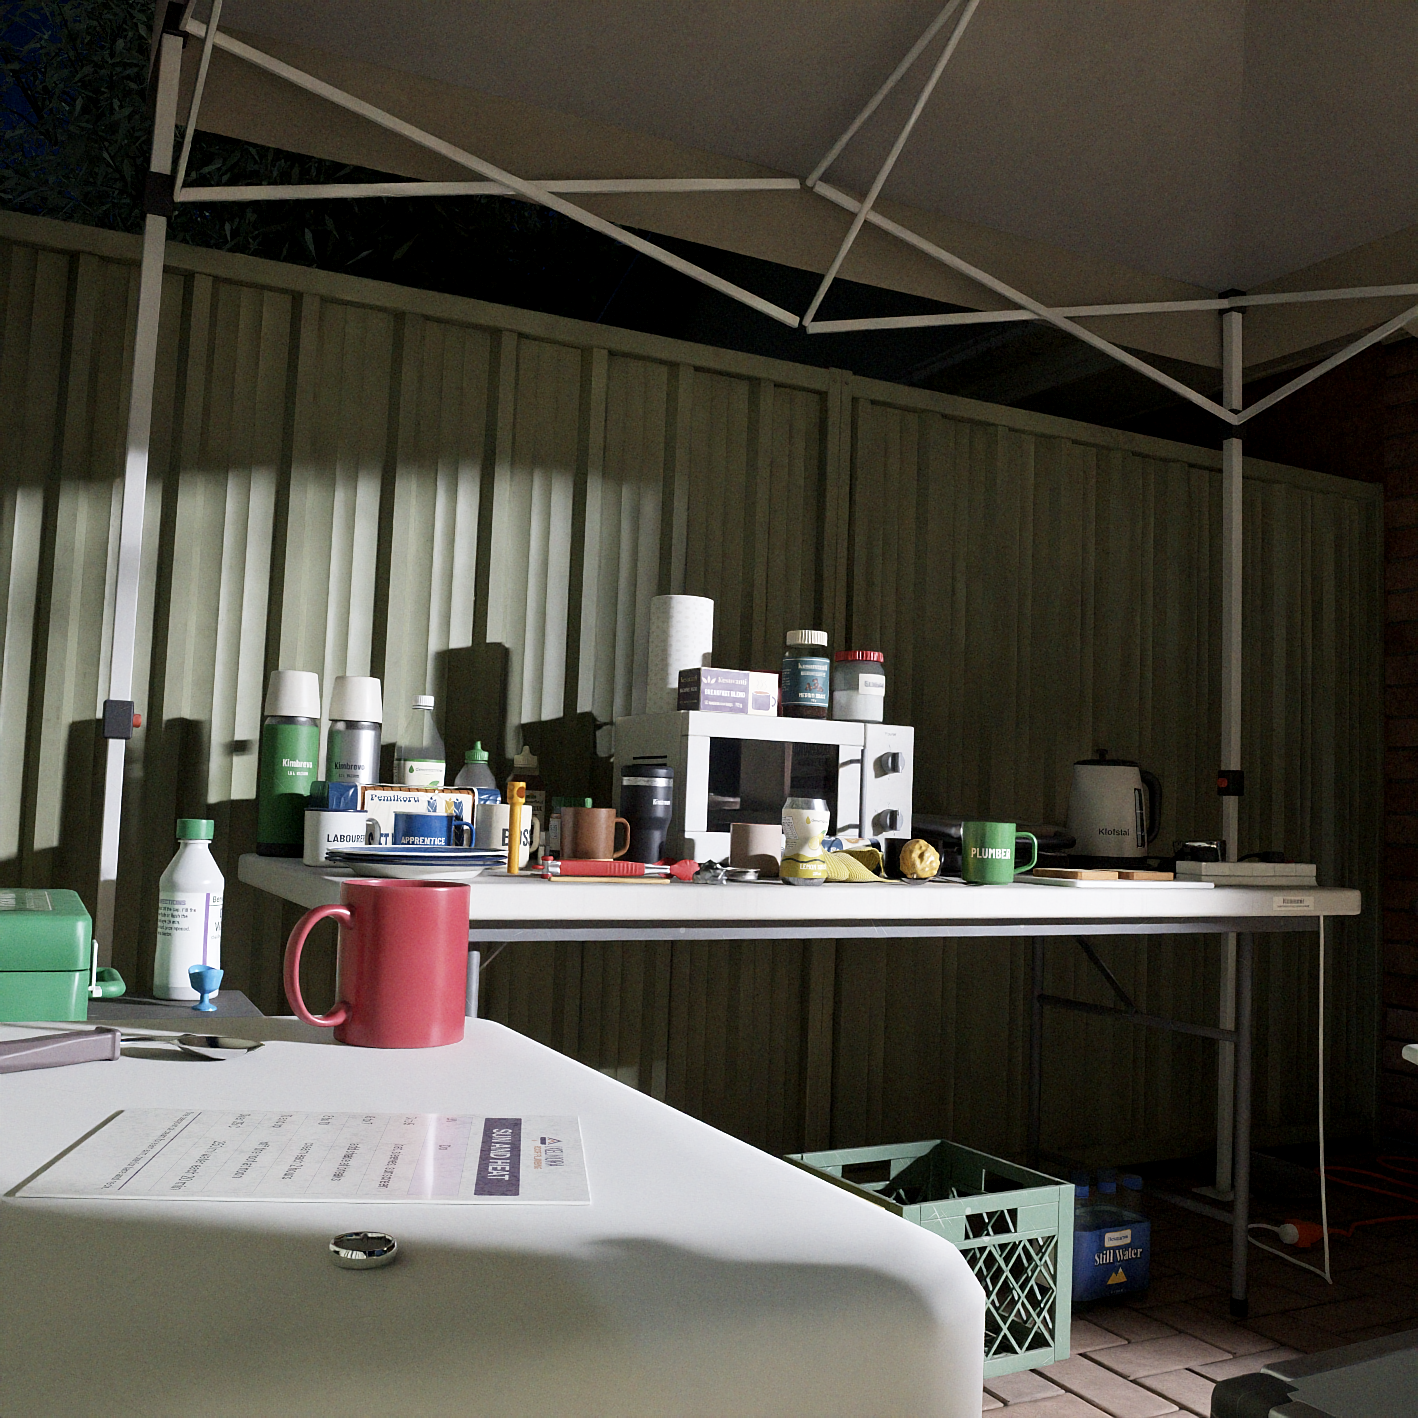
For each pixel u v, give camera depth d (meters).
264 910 2.454
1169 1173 3.412
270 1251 0.457
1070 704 3.327
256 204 16.679
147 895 2.377
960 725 3.178
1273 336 3.266
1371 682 3.791
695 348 2.886
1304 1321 2.362
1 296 2.332
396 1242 0.456
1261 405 3.221
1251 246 3.174
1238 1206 2.389
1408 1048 0.453
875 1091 3.026
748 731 2.310
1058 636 3.290
